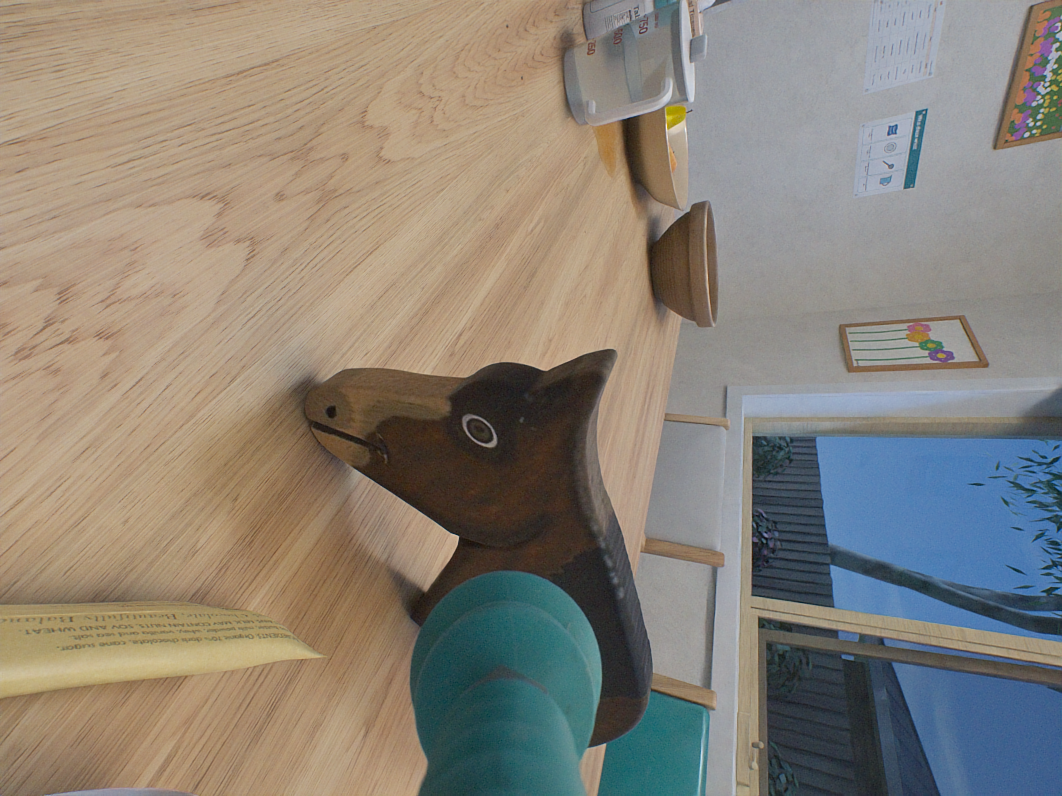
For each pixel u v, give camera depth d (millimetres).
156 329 203
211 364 223
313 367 273
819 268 2302
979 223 1978
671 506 1464
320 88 281
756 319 2566
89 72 184
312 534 270
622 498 852
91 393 183
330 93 288
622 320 875
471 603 82
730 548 1663
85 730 179
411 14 357
